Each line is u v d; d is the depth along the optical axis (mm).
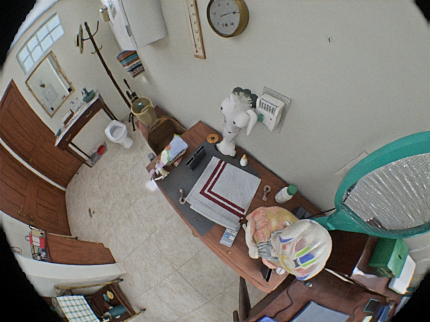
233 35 210
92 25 640
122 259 828
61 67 604
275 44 188
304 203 416
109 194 1252
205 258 905
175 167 538
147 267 822
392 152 55
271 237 175
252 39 210
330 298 178
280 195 385
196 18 234
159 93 1002
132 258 855
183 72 491
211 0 163
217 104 484
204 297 679
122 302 405
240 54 259
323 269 273
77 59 765
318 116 225
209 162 539
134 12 216
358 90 129
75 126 1020
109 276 541
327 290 209
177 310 566
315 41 135
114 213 1121
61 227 708
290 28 146
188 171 524
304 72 189
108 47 1054
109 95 1500
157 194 1253
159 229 1054
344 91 152
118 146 1665
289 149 360
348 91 146
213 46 290
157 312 512
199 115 684
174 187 490
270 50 205
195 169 527
